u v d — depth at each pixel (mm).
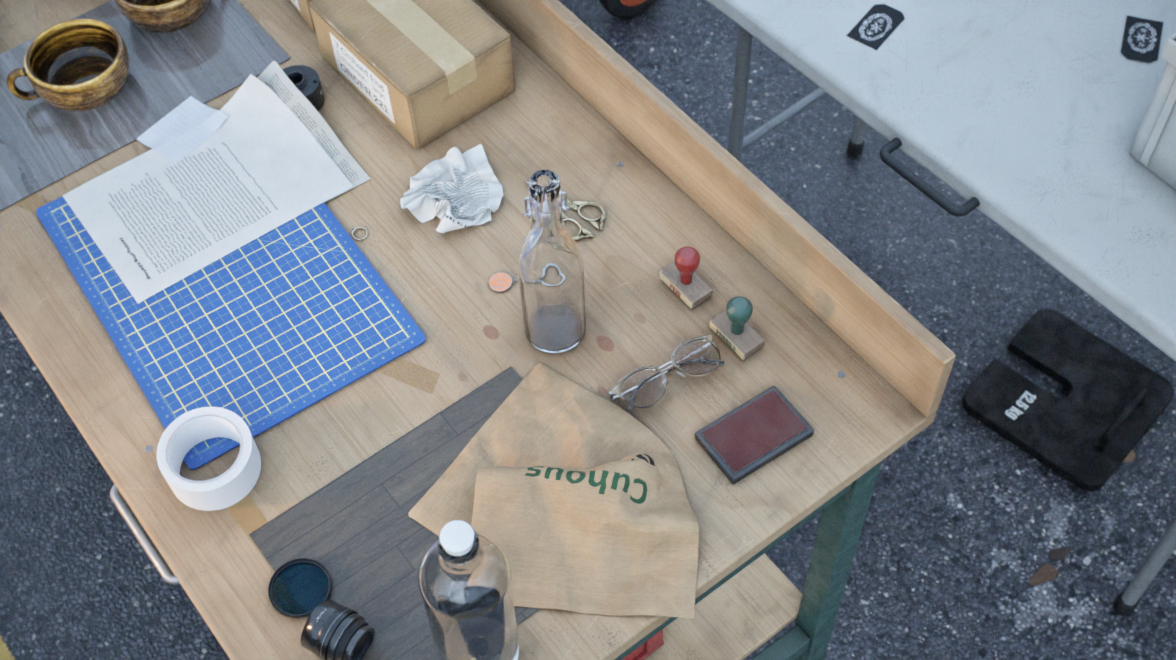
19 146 1825
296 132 1807
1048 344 2581
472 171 1760
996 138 1912
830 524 1784
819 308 1621
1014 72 1978
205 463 1552
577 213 1735
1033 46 2005
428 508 1507
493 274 1687
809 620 2021
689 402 1578
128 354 1634
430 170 1772
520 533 1467
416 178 1772
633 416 1570
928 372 1500
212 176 1780
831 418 1560
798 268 1611
